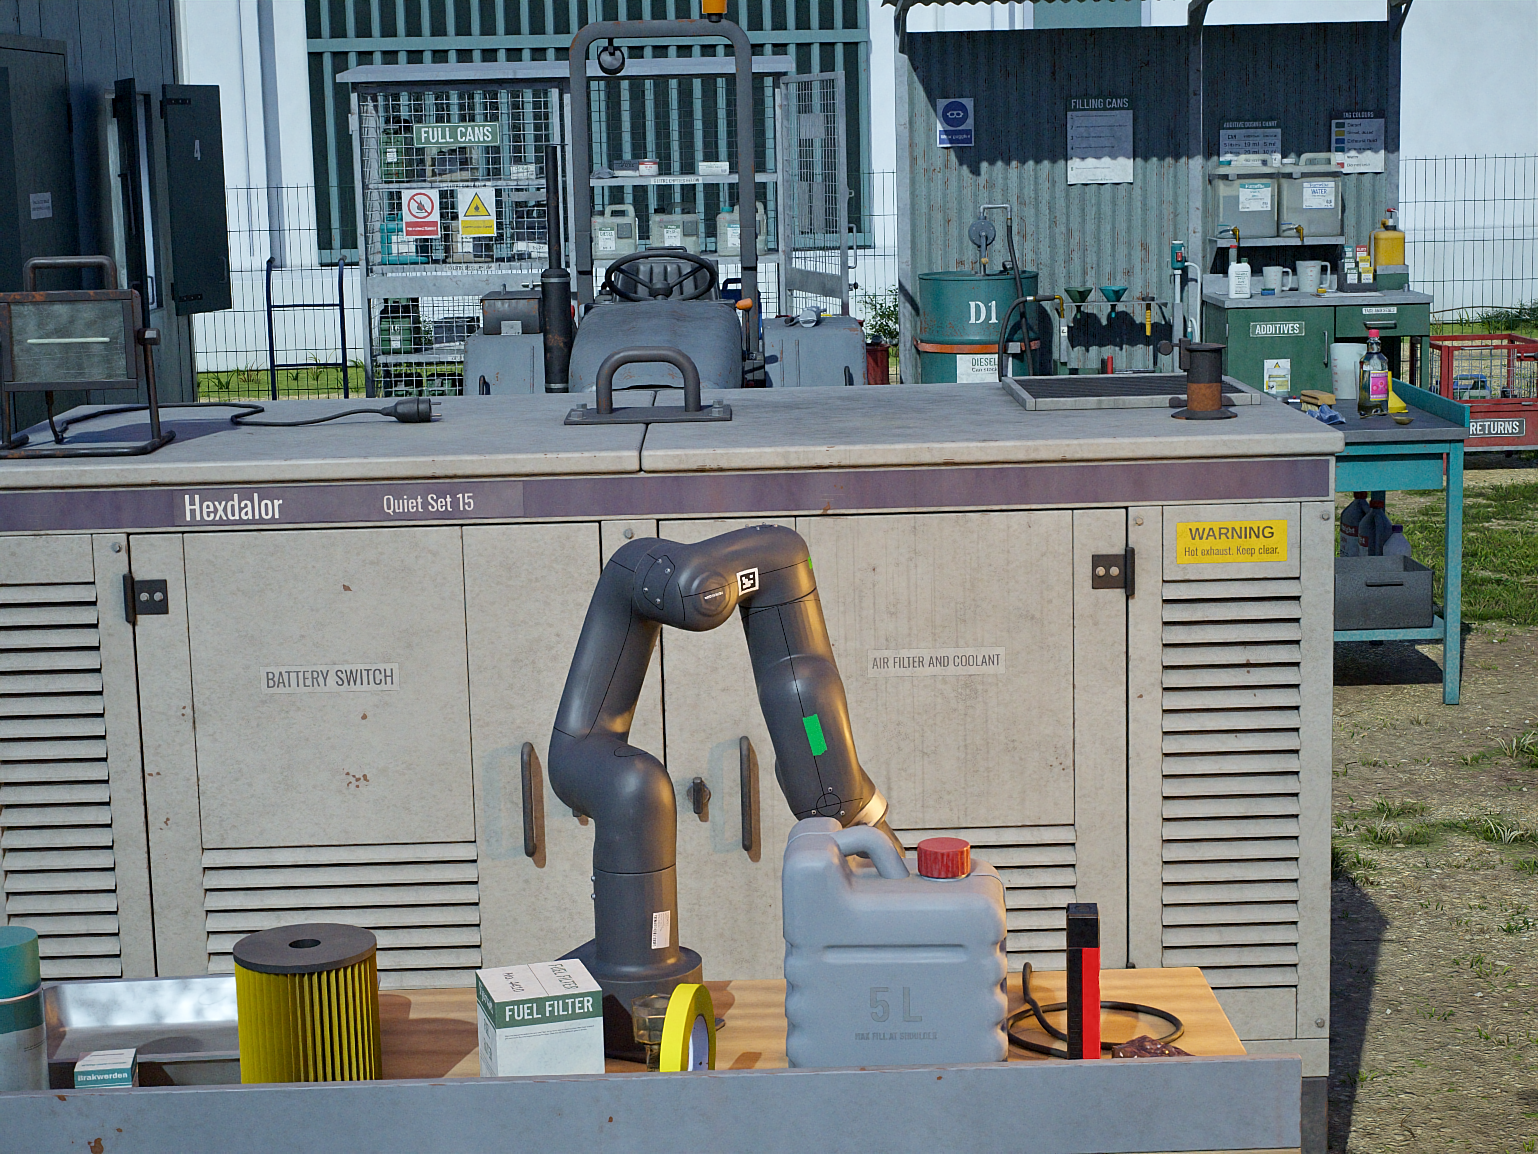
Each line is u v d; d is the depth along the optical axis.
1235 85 13.130
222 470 3.819
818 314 9.482
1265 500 3.866
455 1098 2.247
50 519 3.837
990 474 3.851
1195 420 4.028
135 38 11.528
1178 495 3.861
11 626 3.895
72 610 3.866
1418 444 7.746
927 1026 2.276
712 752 3.913
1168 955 3.981
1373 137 13.174
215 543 3.848
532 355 9.191
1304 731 3.924
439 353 12.692
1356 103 13.149
